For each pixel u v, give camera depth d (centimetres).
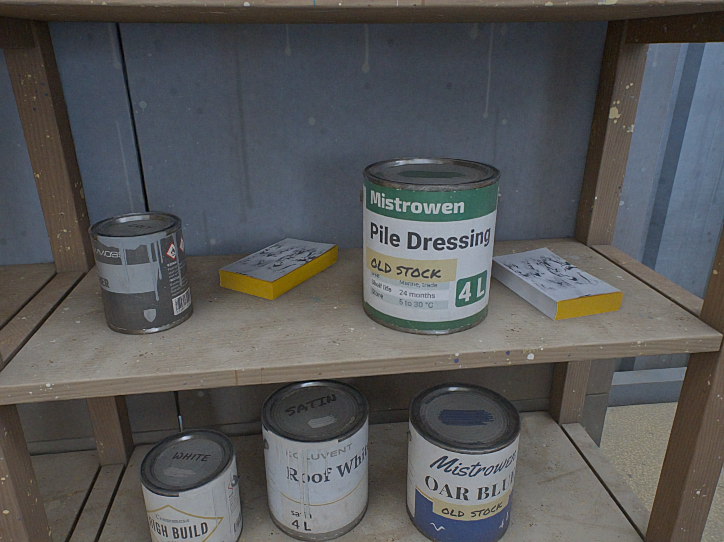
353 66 90.1
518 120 96.9
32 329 72.5
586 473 102.7
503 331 70.8
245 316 75.2
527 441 110.9
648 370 149.3
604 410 124.2
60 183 85.5
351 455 85.4
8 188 90.7
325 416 88.4
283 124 92.2
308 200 97.6
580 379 112.3
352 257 96.0
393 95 92.6
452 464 81.6
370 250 70.8
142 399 108.5
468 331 70.8
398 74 91.5
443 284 67.3
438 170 72.9
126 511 95.2
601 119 94.4
